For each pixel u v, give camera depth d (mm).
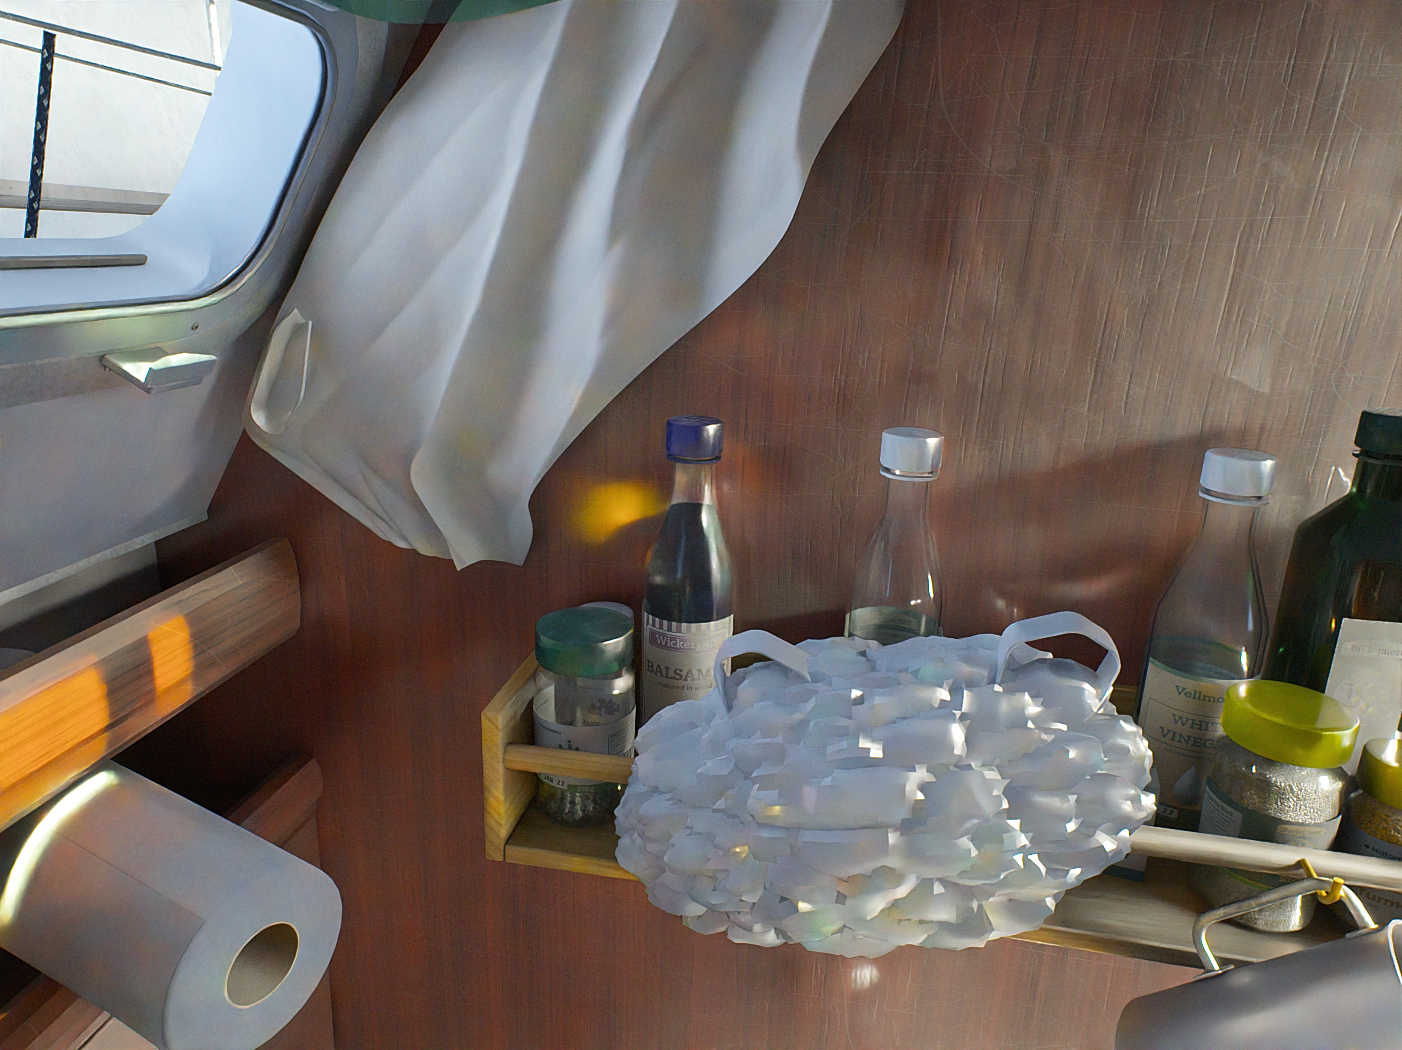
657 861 532
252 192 563
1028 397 597
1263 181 543
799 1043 765
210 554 734
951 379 602
